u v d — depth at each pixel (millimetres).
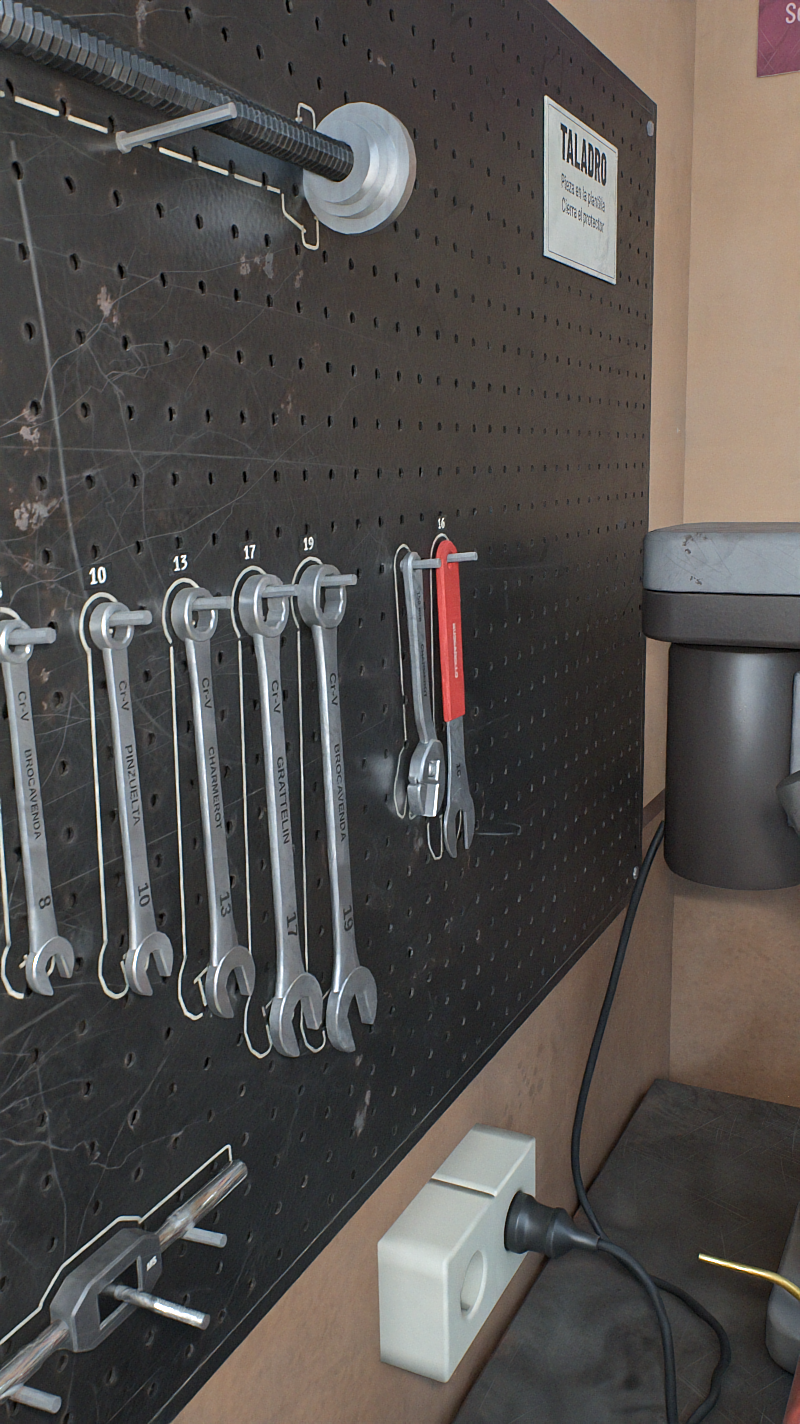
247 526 531
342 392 596
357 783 639
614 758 1060
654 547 836
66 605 433
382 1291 748
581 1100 1004
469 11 693
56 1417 459
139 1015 487
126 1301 464
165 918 499
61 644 432
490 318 751
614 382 984
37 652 421
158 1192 507
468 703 763
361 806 644
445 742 736
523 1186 838
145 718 477
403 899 699
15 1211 431
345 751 624
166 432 476
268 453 541
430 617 704
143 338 460
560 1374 880
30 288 406
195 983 520
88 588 442
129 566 462
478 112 714
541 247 819
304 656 581
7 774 413
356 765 636
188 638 487
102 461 444
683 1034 1398
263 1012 571
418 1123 740
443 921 752
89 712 448
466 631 752
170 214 469
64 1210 455
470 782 775
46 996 438
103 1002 466
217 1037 538
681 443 1261
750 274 1215
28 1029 431
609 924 1084
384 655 656
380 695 655
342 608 588
